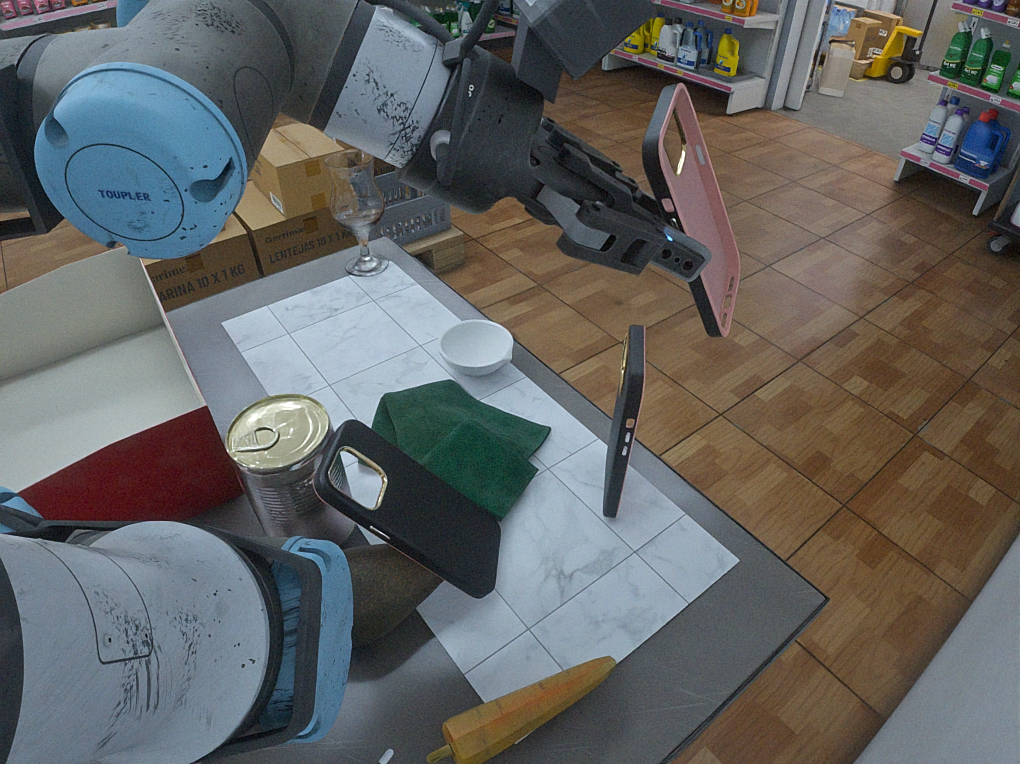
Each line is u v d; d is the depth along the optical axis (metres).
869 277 2.599
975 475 1.779
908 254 2.764
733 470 1.794
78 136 0.168
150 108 0.168
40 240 2.766
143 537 0.221
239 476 0.425
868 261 2.700
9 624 0.106
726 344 2.230
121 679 0.150
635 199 0.369
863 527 1.644
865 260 2.706
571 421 0.597
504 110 0.279
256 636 0.217
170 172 0.179
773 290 2.500
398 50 0.264
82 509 0.441
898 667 1.350
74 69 0.182
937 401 2.023
